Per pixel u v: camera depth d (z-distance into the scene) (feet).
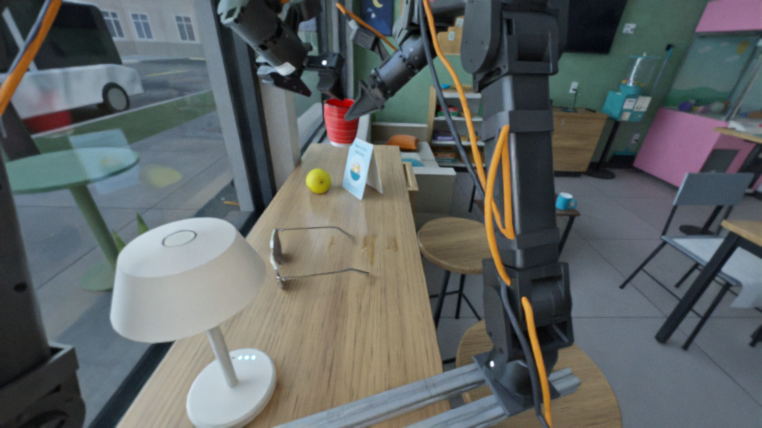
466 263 3.160
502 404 1.029
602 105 11.796
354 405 1.022
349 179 2.633
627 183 11.626
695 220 9.171
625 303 5.943
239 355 1.180
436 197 6.707
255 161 2.907
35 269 6.059
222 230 0.833
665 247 7.779
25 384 0.569
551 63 0.907
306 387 1.133
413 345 1.313
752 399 4.354
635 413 4.111
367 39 1.678
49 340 4.691
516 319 0.904
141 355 1.779
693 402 4.278
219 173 10.749
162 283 0.674
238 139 2.943
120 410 1.426
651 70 11.230
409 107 11.548
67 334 4.797
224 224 0.865
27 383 0.572
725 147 9.939
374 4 9.856
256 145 2.830
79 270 6.089
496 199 0.987
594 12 10.030
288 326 1.371
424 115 11.718
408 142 9.237
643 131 12.382
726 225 4.114
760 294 4.425
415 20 1.487
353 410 1.015
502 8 0.896
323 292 1.568
